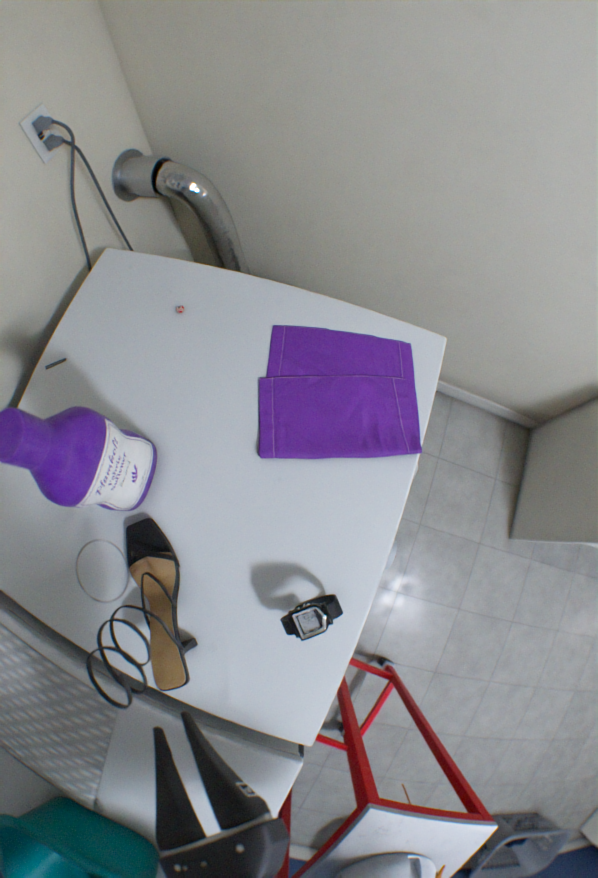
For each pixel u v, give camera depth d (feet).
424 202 2.245
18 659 1.372
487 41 0.935
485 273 2.667
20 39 0.749
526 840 3.045
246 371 1.731
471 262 2.624
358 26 1.102
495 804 3.486
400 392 1.687
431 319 3.624
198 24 1.203
